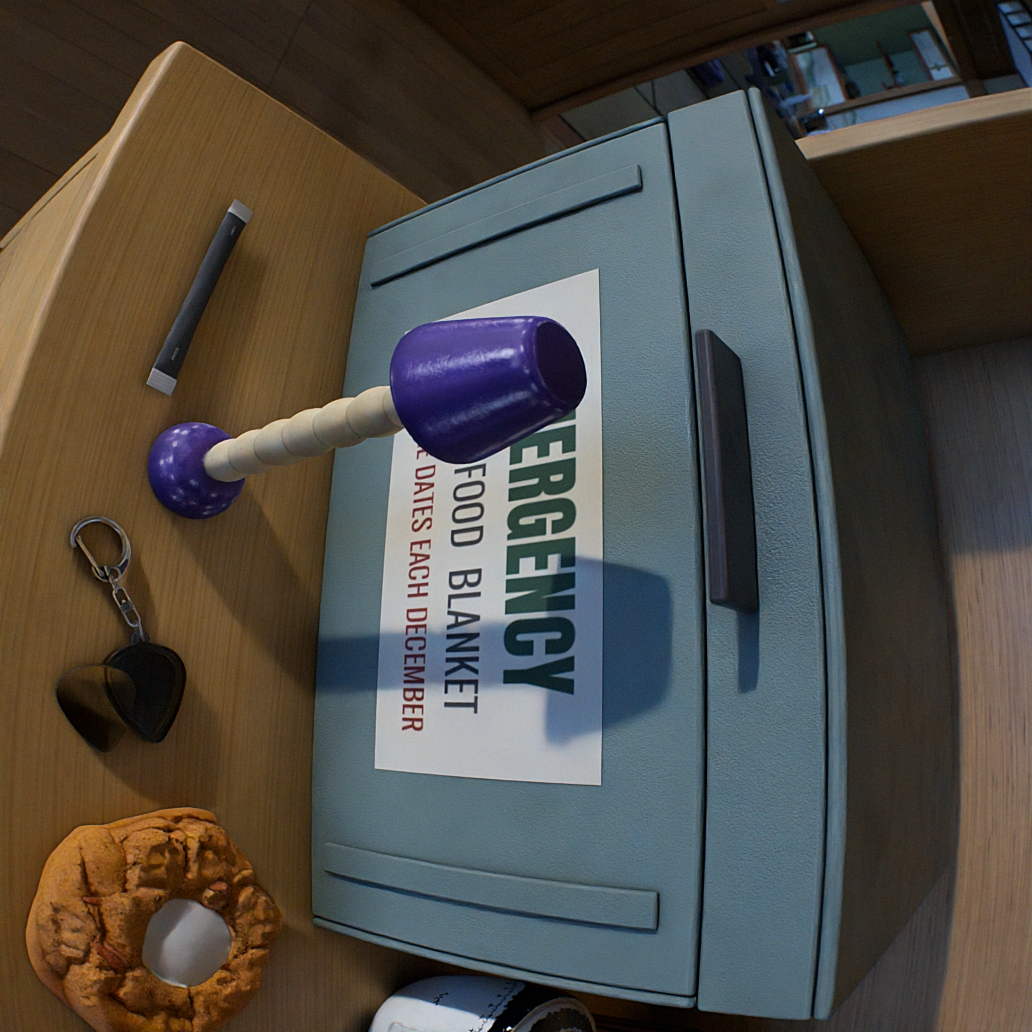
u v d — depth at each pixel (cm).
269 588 32.4
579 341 30.3
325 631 33.7
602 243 31.1
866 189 38.4
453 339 21.2
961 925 41.3
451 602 30.2
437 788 28.2
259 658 31.3
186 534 29.5
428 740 29.0
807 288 26.0
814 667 22.1
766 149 27.9
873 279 41.8
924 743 32.3
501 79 238.3
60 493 25.2
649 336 28.6
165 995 21.2
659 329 28.4
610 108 315.6
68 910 20.3
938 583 41.5
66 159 113.9
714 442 23.2
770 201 27.4
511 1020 27.4
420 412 21.3
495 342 20.6
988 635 47.4
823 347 26.0
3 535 23.1
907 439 39.4
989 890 41.2
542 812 25.5
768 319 26.0
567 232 32.4
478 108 227.9
